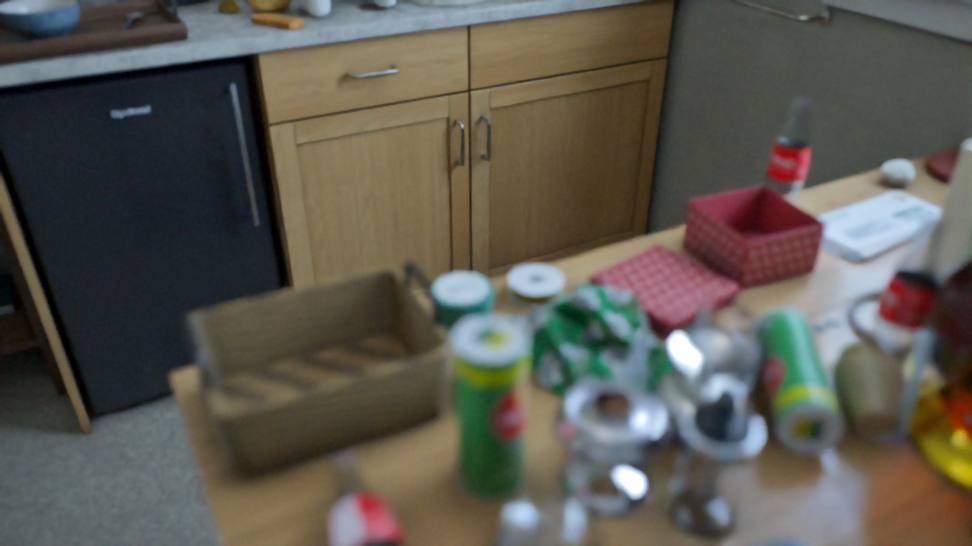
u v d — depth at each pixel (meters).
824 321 1.030
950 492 0.778
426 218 2.070
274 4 1.766
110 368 1.858
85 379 1.842
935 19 1.522
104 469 1.802
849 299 1.076
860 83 1.718
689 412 0.708
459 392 0.711
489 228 2.192
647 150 2.338
